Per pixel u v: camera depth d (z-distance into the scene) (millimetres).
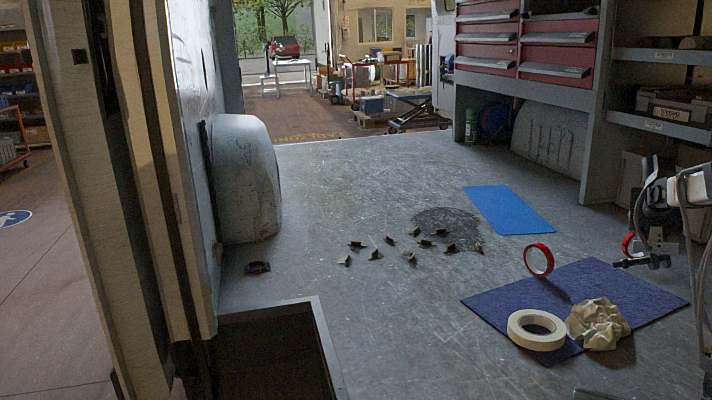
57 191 4638
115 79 872
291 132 6900
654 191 892
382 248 1514
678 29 1623
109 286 935
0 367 2051
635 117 1542
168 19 888
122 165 946
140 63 856
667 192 849
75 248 3281
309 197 2023
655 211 932
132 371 1009
